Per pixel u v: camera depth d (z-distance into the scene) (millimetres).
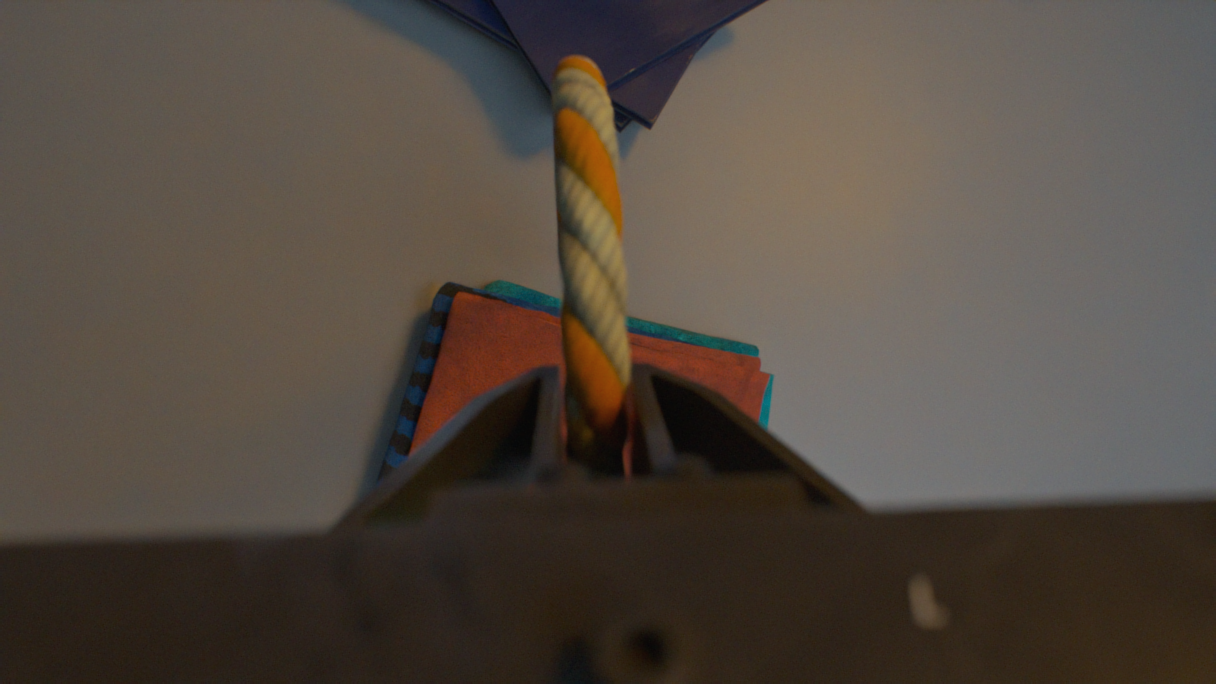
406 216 383
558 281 386
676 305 390
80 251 368
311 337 372
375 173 384
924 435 393
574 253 99
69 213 369
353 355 373
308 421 368
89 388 361
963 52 419
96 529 354
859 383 393
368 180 383
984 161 413
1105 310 409
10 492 353
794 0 414
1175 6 434
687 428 101
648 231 393
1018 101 419
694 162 399
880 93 412
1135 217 417
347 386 371
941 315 401
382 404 372
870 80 413
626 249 391
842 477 387
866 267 401
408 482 84
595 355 97
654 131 399
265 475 363
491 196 388
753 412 345
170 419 363
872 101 412
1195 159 424
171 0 385
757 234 398
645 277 390
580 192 102
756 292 394
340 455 367
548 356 338
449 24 396
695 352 341
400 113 389
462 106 392
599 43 357
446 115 391
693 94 403
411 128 388
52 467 356
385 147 386
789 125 406
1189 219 420
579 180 102
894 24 418
